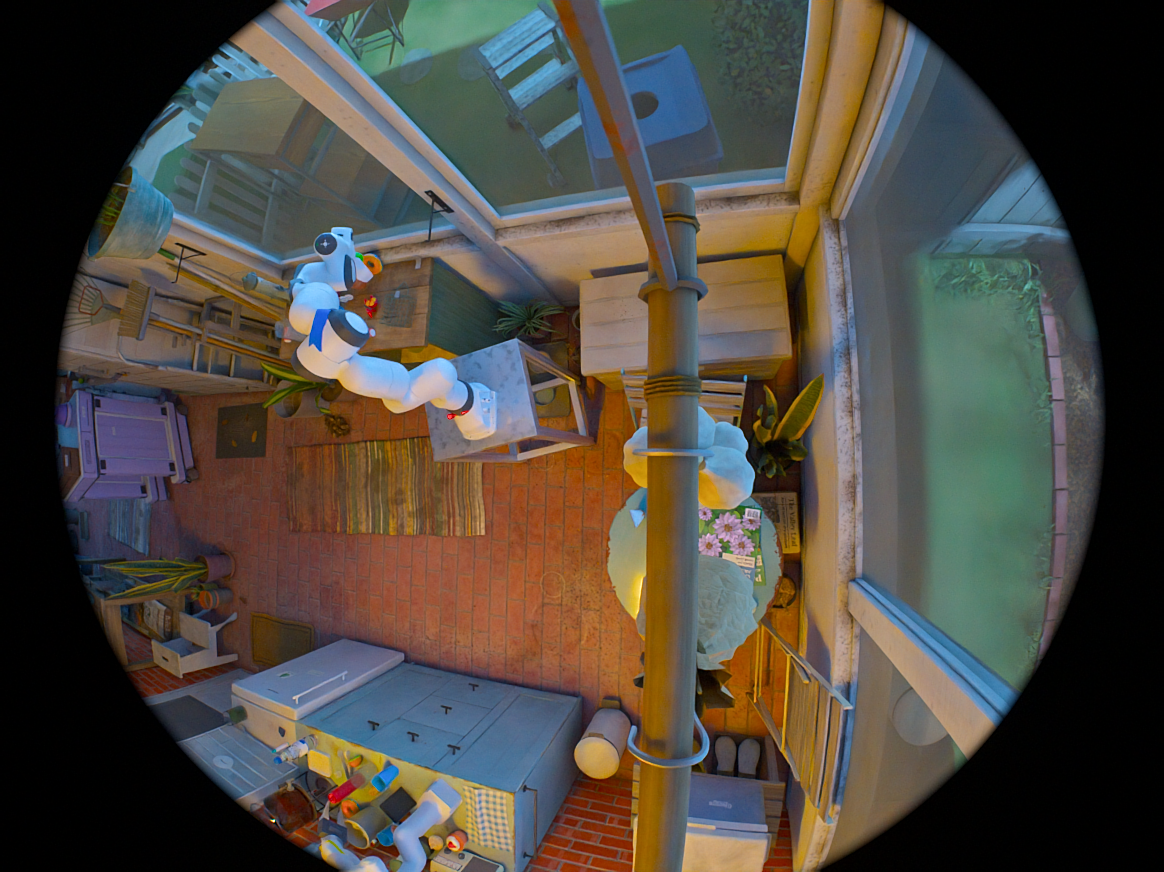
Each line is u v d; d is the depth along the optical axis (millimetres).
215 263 1940
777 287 1714
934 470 814
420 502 2681
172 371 2337
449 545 2599
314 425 3011
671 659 176
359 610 2743
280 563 2989
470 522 2564
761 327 1717
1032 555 495
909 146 828
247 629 3039
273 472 3095
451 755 1683
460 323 2120
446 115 1183
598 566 2327
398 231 1847
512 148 1332
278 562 2996
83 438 2549
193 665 2702
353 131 1113
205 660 2798
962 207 655
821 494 1666
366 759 1651
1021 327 528
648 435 195
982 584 618
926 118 726
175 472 3163
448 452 1727
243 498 3168
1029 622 477
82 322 1700
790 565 2057
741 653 2074
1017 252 517
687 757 174
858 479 1282
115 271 1906
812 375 1825
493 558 2507
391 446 2784
